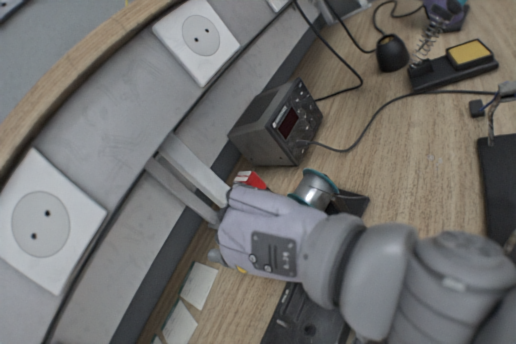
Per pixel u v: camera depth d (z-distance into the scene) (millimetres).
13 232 110
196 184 287
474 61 248
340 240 133
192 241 509
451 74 278
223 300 330
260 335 253
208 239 469
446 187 214
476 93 243
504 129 192
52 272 129
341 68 565
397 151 291
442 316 75
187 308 370
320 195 264
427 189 230
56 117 142
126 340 398
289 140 392
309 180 273
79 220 148
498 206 154
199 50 229
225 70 614
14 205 112
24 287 115
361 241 123
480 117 224
